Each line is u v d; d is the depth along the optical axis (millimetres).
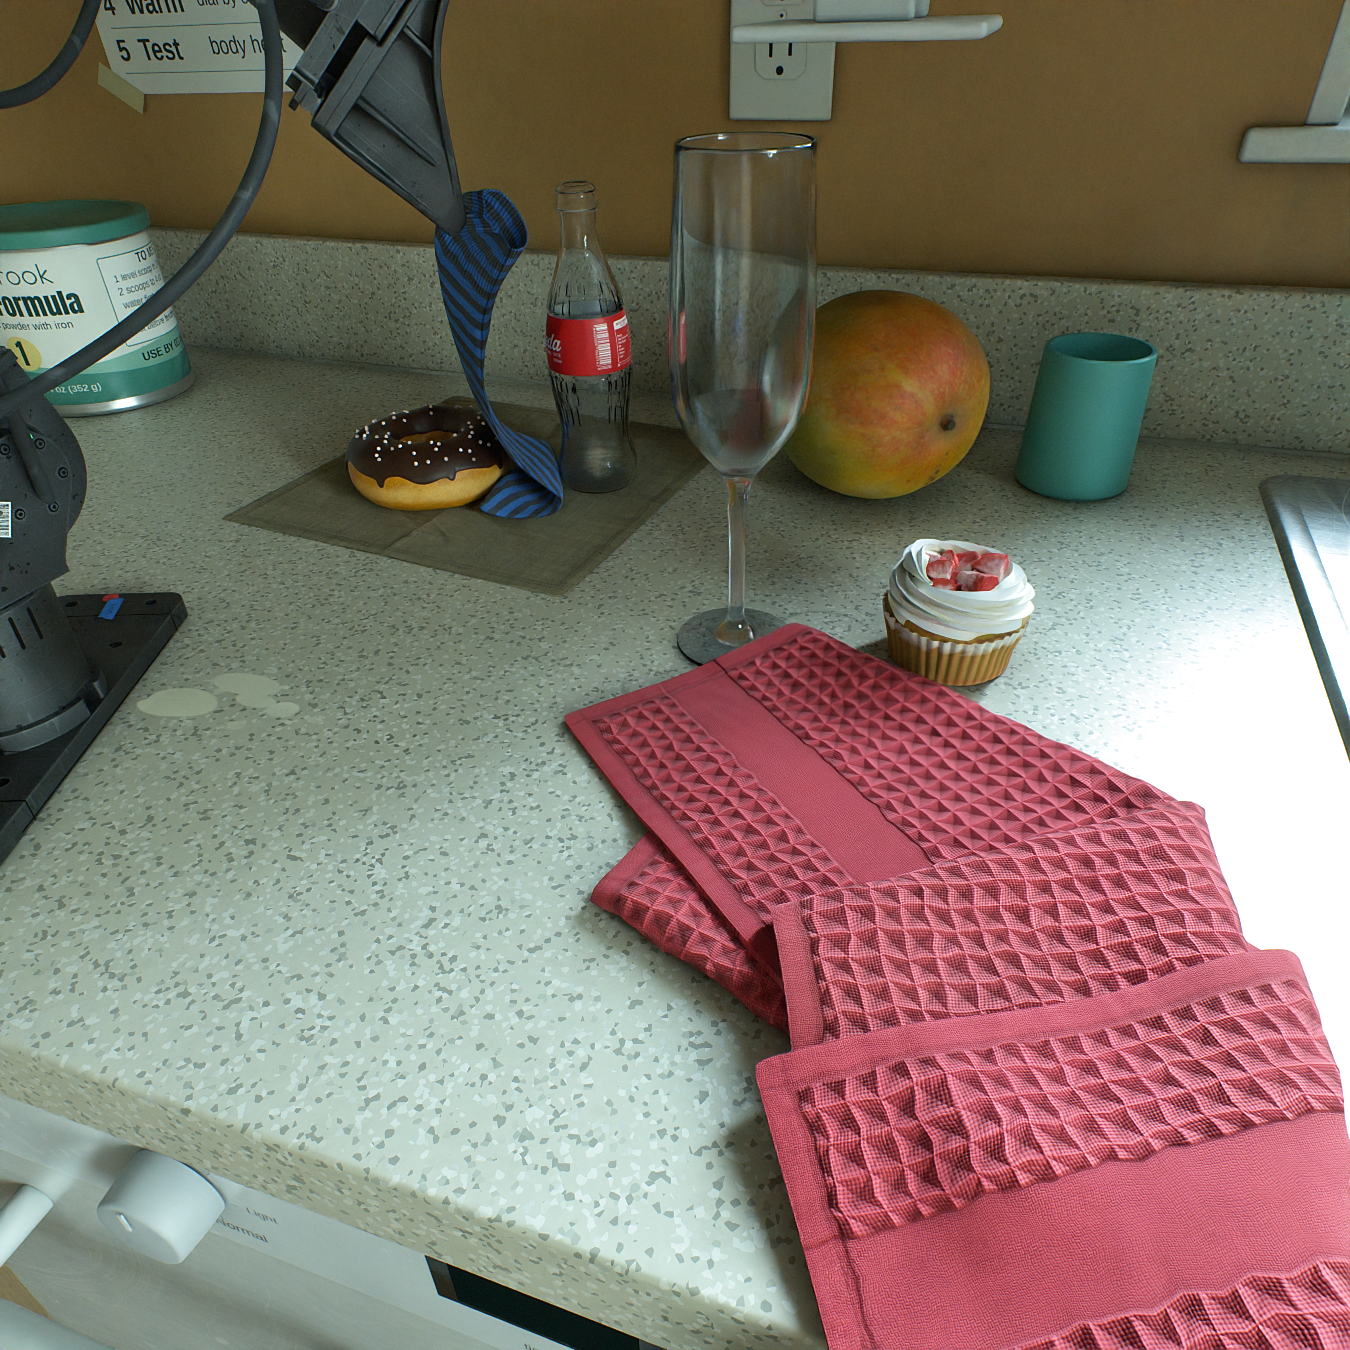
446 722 429
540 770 401
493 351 804
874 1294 232
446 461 582
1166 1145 246
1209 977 285
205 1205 365
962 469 643
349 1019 305
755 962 307
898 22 446
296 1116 279
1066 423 574
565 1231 251
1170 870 320
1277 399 636
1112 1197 237
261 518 602
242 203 311
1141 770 393
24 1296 662
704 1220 253
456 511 605
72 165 863
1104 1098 259
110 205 775
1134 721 419
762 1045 294
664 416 737
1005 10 588
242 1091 286
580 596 517
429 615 505
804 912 309
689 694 436
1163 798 362
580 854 361
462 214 526
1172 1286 221
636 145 698
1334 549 536
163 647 482
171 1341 549
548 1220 254
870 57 623
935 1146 251
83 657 427
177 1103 284
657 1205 256
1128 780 369
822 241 692
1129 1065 267
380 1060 293
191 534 588
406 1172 265
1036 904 314
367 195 787
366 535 580
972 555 438
